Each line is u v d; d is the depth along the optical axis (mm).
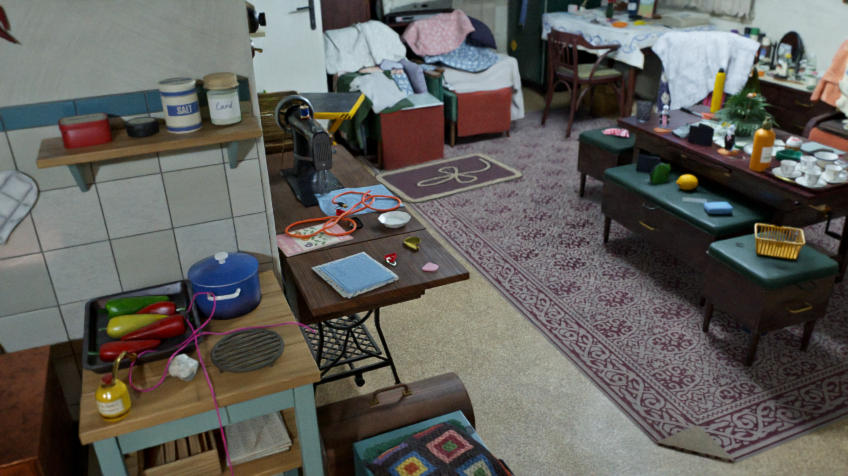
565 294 3206
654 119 3662
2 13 1401
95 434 1311
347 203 2297
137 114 1591
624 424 2414
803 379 2602
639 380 2622
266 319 1647
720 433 2352
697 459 2254
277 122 2541
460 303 3168
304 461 1570
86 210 1628
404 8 5636
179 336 1585
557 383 2628
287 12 4352
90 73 1524
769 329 2594
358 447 1859
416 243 2001
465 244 3698
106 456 1361
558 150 5042
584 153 4086
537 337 2907
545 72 6400
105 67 1531
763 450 2280
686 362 2716
